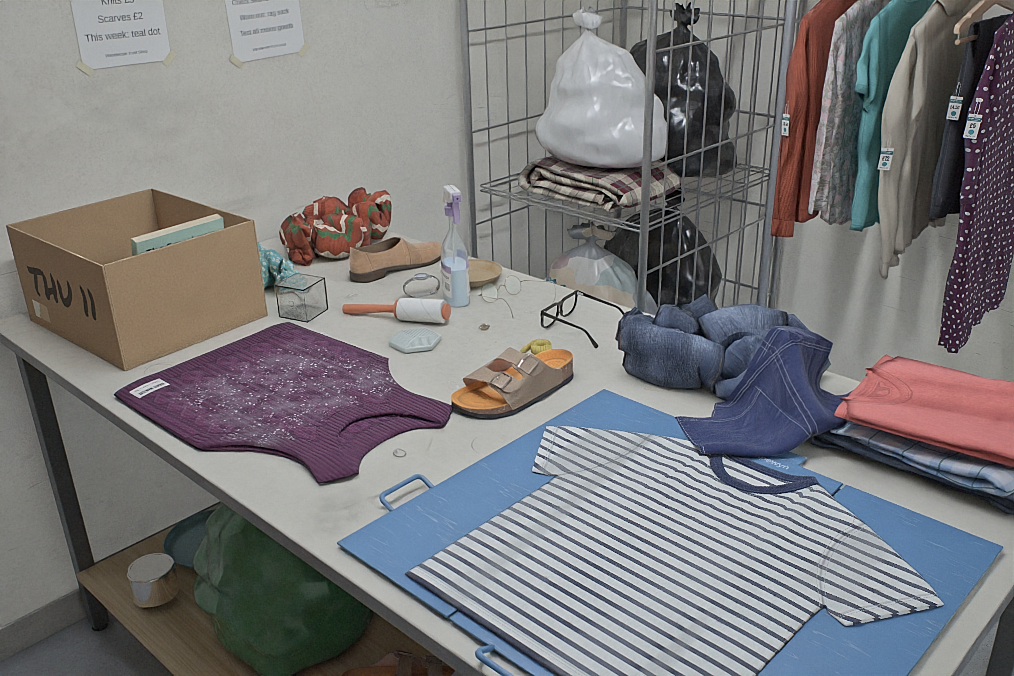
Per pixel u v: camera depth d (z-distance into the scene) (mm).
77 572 2353
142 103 2216
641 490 1424
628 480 1449
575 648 1130
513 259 3342
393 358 1879
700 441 1543
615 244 3329
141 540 2475
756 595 1208
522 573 1257
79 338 1942
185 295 1910
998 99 2170
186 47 2255
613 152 2711
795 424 1517
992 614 1190
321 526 1384
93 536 2440
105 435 2385
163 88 2242
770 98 2891
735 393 1657
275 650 1927
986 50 2294
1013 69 2227
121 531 2496
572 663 1108
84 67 2095
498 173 3163
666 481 1444
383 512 1412
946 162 2353
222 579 1960
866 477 1469
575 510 1382
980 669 2252
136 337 1851
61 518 2292
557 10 3150
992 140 2249
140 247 1808
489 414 1649
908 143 2338
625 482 1444
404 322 2036
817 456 1525
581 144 2729
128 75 2174
